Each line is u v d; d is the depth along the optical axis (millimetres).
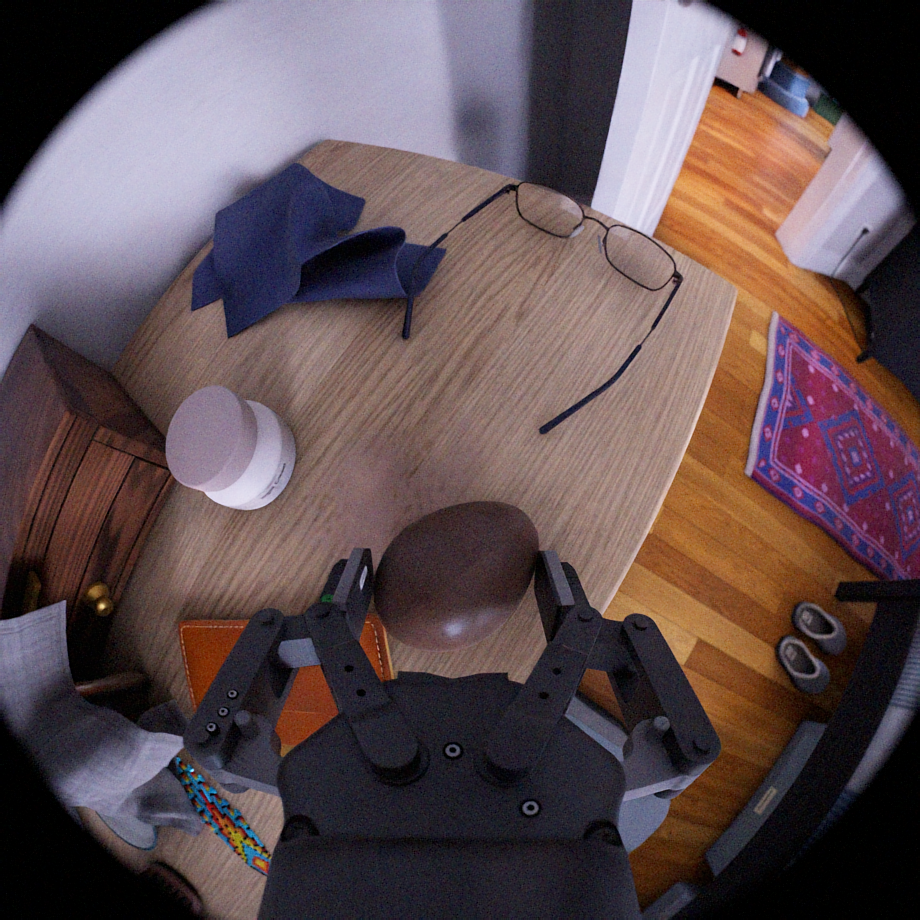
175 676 185
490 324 226
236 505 189
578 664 93
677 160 717
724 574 852
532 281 232
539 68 513
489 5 301
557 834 53
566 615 118
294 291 229
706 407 967
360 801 60
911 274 600
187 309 256
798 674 711
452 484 204
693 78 344
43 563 127
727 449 933
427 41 303
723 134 1352
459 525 147
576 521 194
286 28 176
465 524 148
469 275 237
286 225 222
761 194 1202
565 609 125
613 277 230
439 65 353
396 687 92
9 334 149
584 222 244
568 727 80
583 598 132
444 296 234
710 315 219
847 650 726
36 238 133
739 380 979
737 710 747
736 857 452
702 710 76
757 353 997
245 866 144
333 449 214
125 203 191
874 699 427
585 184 976
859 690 496
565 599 127
